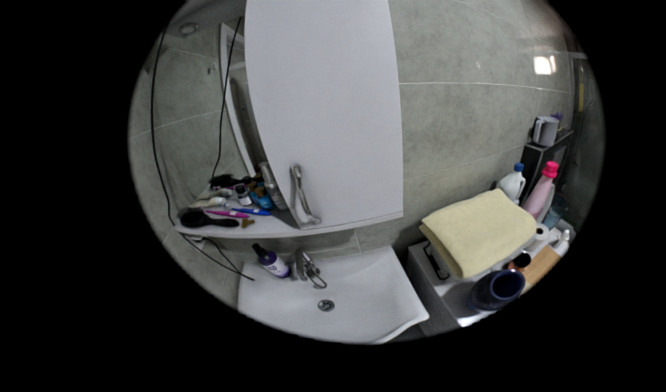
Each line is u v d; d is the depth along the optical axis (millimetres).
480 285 229
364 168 257
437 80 401
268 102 195
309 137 222
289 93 198
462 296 281
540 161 522
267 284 372
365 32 193
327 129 225
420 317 242
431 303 363
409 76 381
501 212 411
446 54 383
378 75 217
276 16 158
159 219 175
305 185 243
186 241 237
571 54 548
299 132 217
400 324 230
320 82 203
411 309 285
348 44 195
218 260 329
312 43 184
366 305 363
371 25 192
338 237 498
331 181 251
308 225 270
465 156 510
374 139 246
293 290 390
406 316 261
